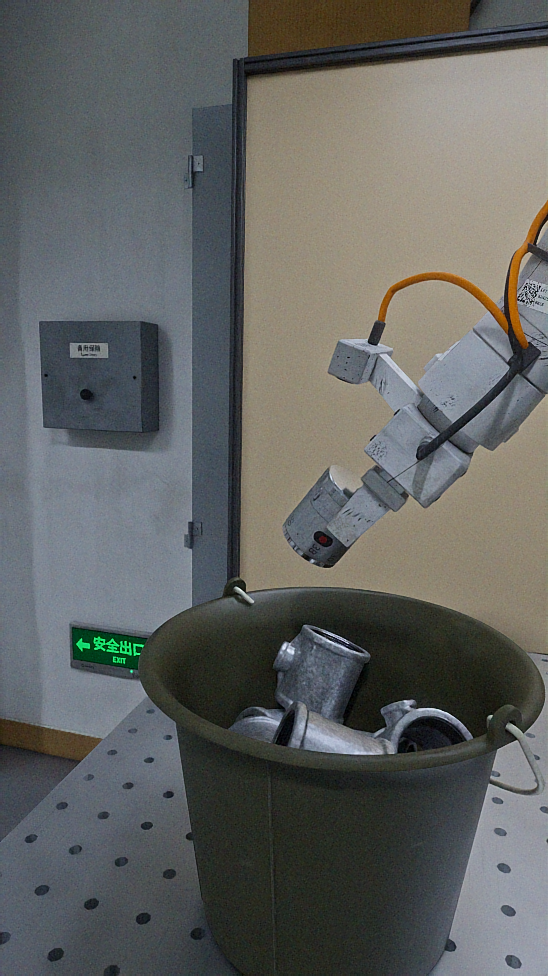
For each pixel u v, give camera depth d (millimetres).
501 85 961
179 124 1654
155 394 1775
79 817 652
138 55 1655
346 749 429
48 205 1797
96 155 1732
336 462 1128
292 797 403
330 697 587
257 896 443
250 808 421
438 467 426
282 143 1063
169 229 1709
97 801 678
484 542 1079
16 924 523
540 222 410
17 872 578
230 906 466
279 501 1170
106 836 626
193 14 1599
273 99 1056
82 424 1765
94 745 2055
